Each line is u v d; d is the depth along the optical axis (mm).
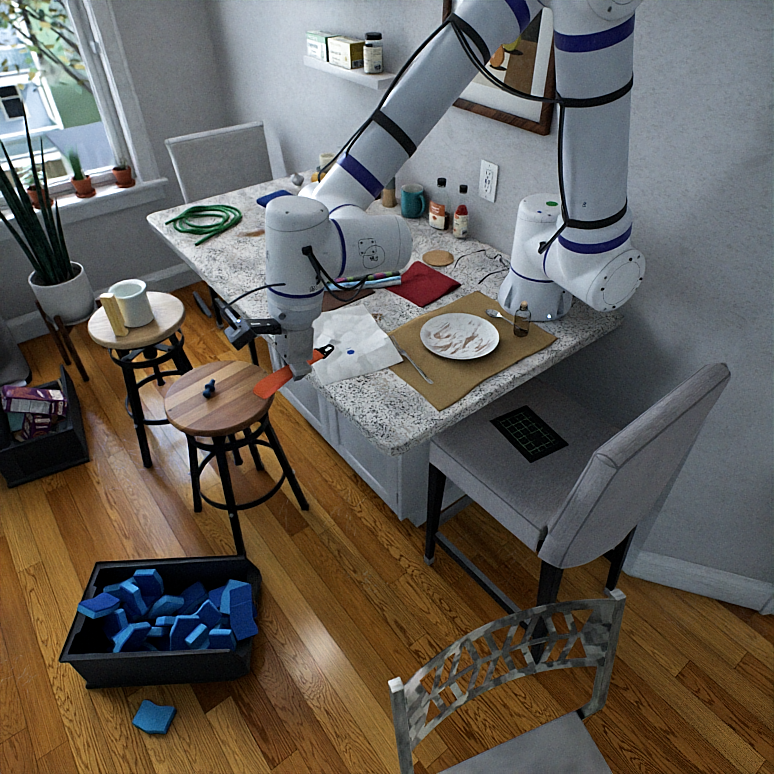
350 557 2028
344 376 1359
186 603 1818
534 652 1658
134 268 3187
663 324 1468
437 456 1584
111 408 2619
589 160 1084
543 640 1024
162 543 2077
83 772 1539
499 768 1138
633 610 1872
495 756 1154
